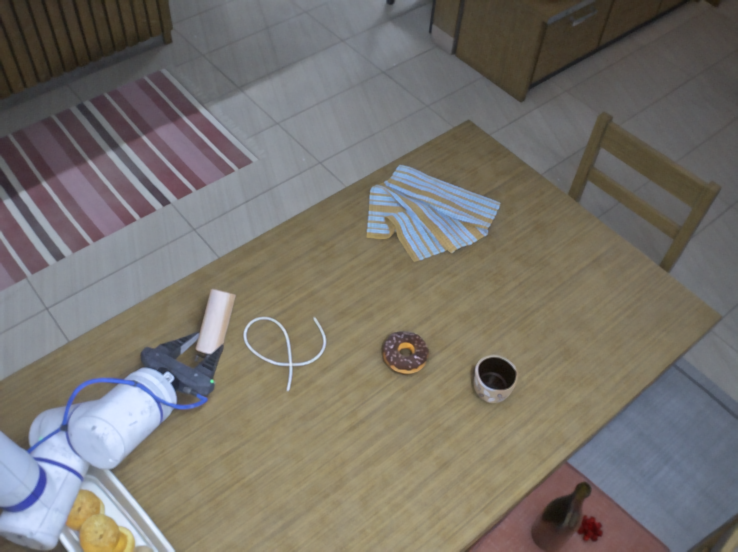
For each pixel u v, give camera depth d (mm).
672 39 3801
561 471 1826
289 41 3647
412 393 1632
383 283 1812
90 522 1338
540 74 3354
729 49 3773
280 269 1826
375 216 1940
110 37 3323
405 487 1501
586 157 2247
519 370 1678
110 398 1225
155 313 1733
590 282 1839
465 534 1446
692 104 3482
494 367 1654
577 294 1815
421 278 1826
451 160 2084
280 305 1761
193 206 2961
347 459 1533
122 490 1337
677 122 3397
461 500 1488
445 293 1801
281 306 1759
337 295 1785
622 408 1633
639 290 1830
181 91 3379
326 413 1595
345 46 3639
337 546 1423
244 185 3041
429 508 1476
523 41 3225
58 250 2792
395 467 1526
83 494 1380
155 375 1290
